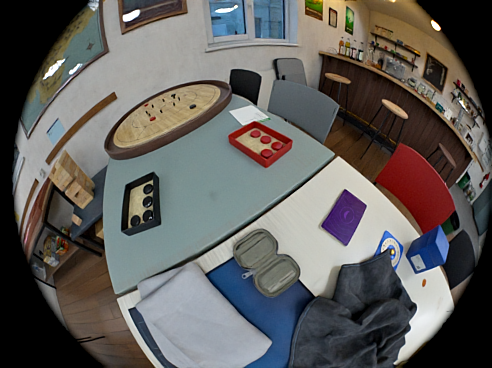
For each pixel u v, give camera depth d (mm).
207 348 115
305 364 88
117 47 404
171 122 509
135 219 268
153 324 124
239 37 970
